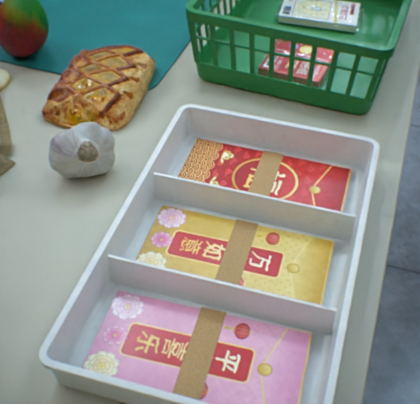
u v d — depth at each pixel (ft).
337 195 2.299
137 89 2.655
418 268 5.459
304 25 3.176
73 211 2.251
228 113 2.453
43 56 2.932
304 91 2.679
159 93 2.766
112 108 2.557
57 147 2.246
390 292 5.269
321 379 1.787
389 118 2.681
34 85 2.785
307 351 1.837
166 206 2.238
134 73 2.681
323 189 2.320
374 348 4.886
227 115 2.457
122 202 2.289
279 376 1.778
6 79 2.772
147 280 1.970
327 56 2.914
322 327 1.886
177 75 2.867
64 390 1.764
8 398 1.743
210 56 2.933
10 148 2.446
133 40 3.050
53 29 3.103
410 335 4.977
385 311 5.133
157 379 1.762
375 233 2.213
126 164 2.434
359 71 2.524
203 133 2.529
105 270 1.981
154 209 2.259
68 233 2.177
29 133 2.551
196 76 2.865
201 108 2.472
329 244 2.131
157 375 1.771
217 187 2.180
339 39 2.468
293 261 2.075
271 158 2.432
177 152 2.459
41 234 2.171
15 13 2.711
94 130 2.306
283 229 2.206
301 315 1.878
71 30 3.101
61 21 3.159
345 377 1.815
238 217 2.240
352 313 1.972
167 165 2.378
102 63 2.696
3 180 2.354
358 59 2.488
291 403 1.722
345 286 1.904
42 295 1.991
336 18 3.163
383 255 2.142
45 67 2.869
